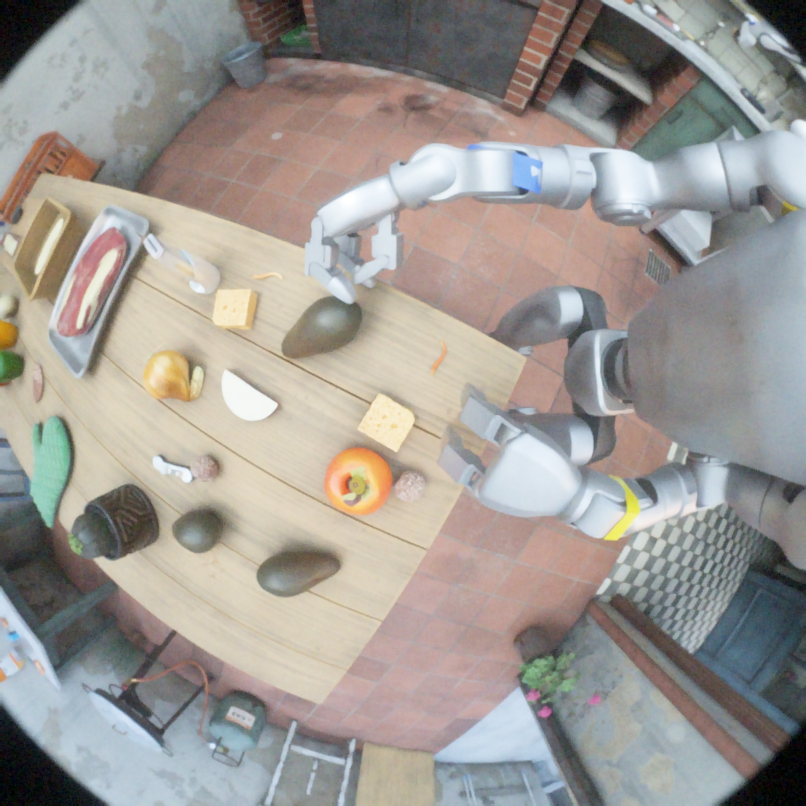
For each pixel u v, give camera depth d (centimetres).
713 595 125.2
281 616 37.4
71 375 35.2
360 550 38.2
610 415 42.9
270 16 76.0
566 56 74.8
